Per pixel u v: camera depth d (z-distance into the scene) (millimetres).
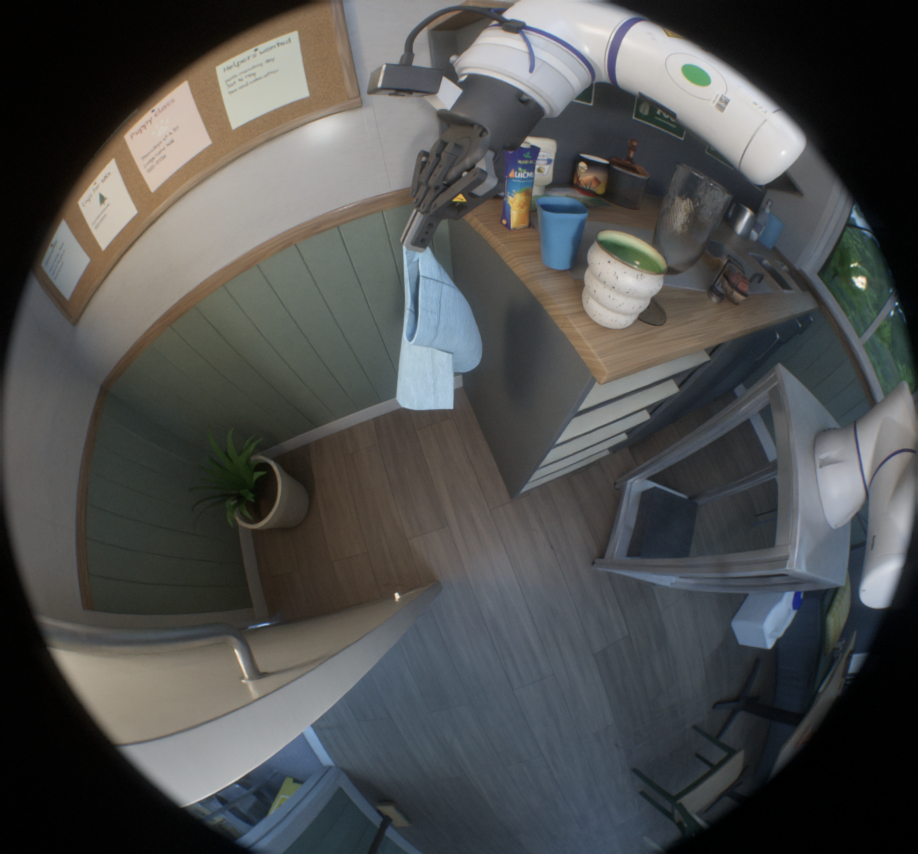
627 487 986
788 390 273
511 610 970
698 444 606
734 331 307
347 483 1204
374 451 1254
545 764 634
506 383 676
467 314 309
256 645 340
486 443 1239
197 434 864
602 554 1023
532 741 707
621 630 885
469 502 1146
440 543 1089
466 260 591
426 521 1126
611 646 863
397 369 1078
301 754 640
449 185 182
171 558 580
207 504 885
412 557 1072
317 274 597
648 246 225
